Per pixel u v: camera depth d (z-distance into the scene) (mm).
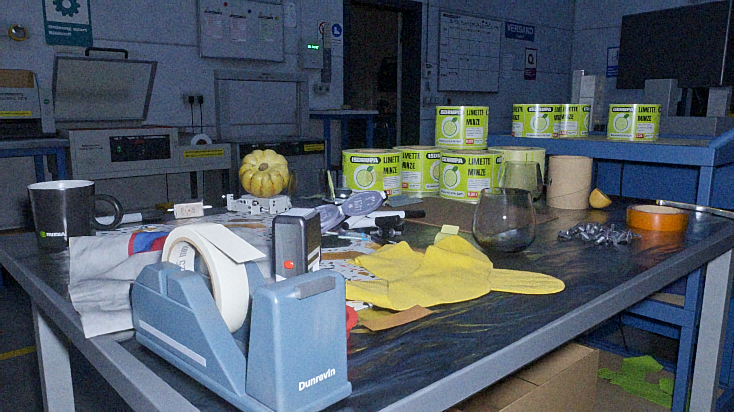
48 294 633
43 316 895
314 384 379
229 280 434
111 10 3930
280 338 353
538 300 616
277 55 4871
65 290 644
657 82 1917
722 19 1742
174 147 3693
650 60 1971
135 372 450
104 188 4071
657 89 1919
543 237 906
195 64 4400
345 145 5469
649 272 721
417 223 1009
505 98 7307
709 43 1784
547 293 635
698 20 1809
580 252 815
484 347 497
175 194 4443
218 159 3920
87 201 850
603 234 869
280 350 354
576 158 1205
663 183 1936
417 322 553
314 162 4631
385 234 924
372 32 11326
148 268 460
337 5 5253
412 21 6015
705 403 1170
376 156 1248
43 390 931
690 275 1274
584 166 1138
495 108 7189
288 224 563
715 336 1139
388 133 6858
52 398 922
